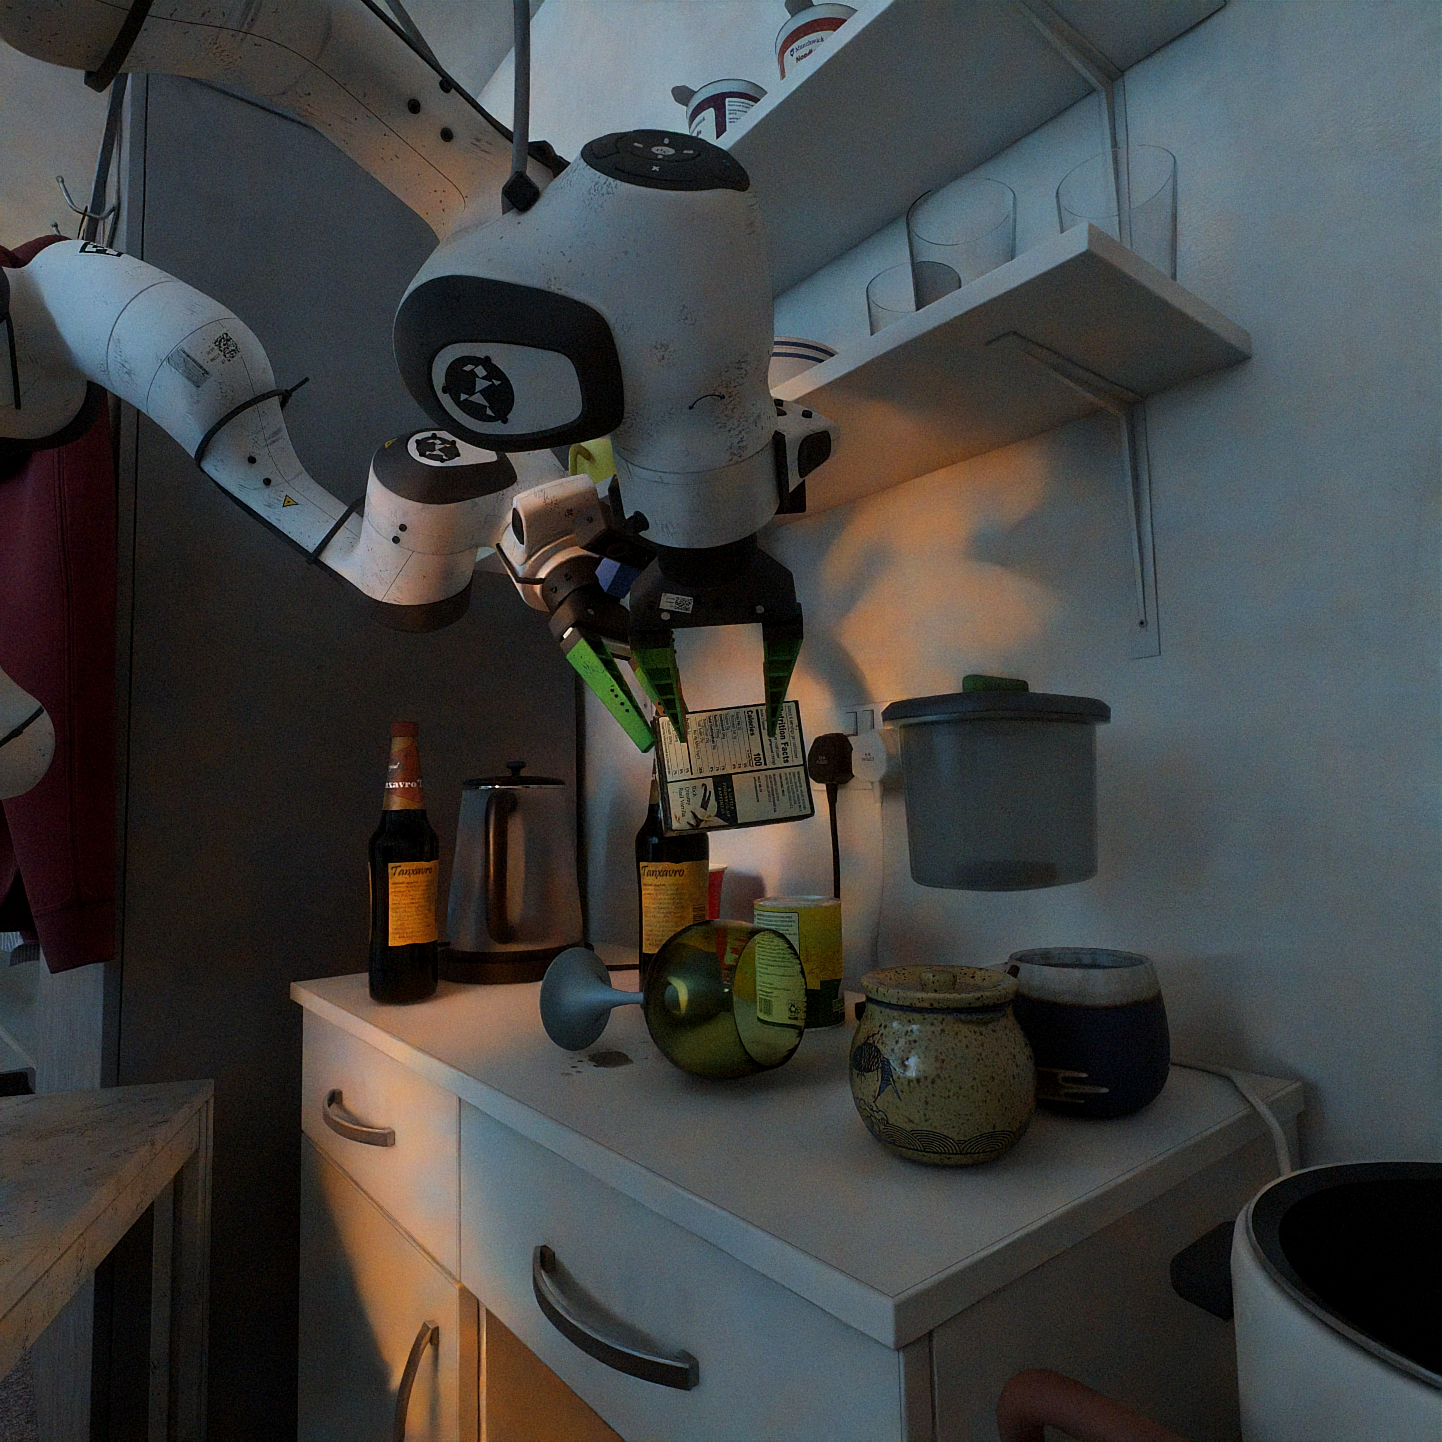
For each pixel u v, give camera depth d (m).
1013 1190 0.446
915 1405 0.362
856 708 0.931
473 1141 0.670
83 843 0.913
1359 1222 0.386
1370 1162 0.398
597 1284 0.534
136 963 0.988
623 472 0.478
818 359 0.815
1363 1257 0.385
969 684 0.554
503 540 0.769
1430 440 0.574
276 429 0.804
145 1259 0.973
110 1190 0.678
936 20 0.685
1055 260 0.535
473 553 0.791
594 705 1.348
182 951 1.016
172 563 1.039
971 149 0.823
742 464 0.461
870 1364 0.373
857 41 0.702
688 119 0.930
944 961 0.848
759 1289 0.426
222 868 1.046
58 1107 0.854
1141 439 0.716
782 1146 0.510
